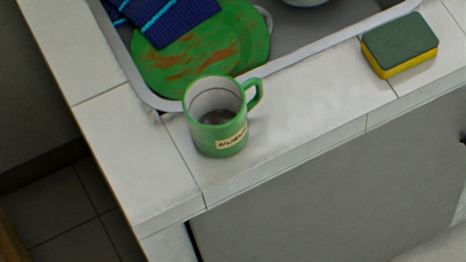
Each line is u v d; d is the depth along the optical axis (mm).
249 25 1460
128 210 1162
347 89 1259
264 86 1250
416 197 1721
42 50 1242
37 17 1262
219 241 1384
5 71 1691
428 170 1627
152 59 1423
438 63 1289
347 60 1278
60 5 1273
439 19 1318
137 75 1238
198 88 1155
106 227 2043
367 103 1254
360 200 1568
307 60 1272
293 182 1346
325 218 1550
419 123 1416
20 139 1900
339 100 1252
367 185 1524
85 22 1265
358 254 1831
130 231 2044
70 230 2032
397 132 1399
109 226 2044
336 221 1593
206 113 1217
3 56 1653
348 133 1273
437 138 1514
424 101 1321
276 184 1318
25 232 2021
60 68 1234
